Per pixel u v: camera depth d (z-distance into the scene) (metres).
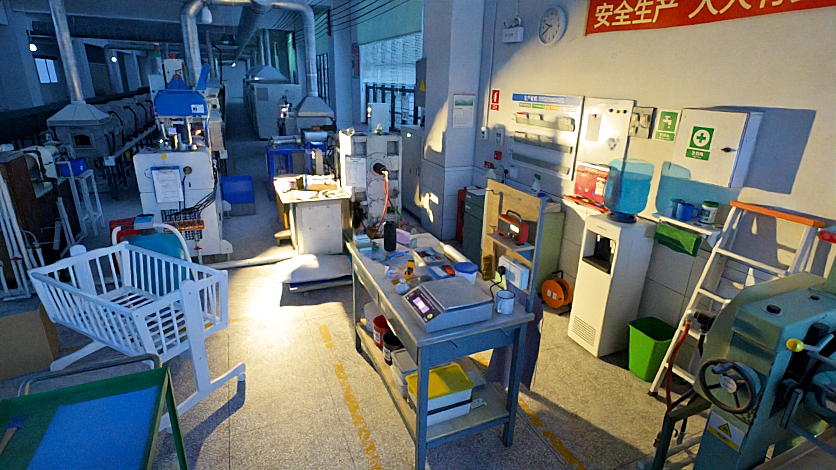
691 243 2.463
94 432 1.267
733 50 2.316
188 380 2.664
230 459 2.124
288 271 3.755
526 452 2.214
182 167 3.913
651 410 2.527
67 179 4.691
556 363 2.929
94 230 4.927
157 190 3.867
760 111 2.228
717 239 2.496
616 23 2.957
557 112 3.590
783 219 2.184
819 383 1.212
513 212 1.908
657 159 2.802
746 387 1.244
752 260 2.196
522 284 1.942
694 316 1.630
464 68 4.560
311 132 7.068
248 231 5.253
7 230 3.418
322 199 4.083
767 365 1.209
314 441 2.243
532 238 1.889
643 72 2.829
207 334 2.422
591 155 3.296
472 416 2.145
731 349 1.296
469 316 1.867
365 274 2.534
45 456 1.184
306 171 6.480
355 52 8.932
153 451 1.198
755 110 2.249
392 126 7.744
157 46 4.391
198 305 2.345
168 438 2.236
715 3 2.360
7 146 4.340
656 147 2.799
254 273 4.137
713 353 1.409
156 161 3.816
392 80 7.484
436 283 2.034
